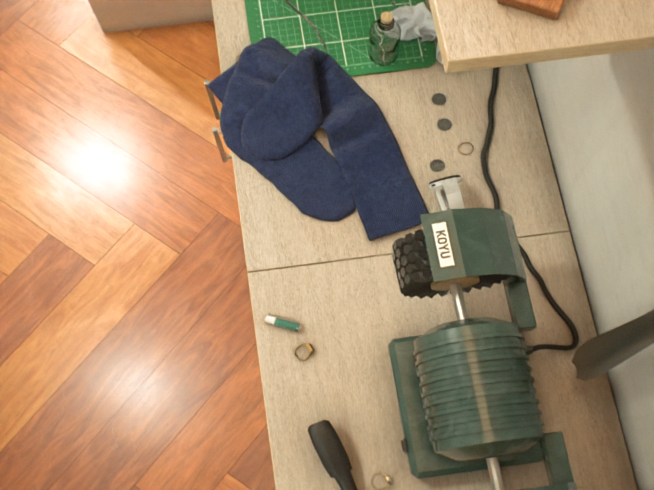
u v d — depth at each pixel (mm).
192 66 2221
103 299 2024
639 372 985
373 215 1149
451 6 671
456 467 1015
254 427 1929
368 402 1078
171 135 2159
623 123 921
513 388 908
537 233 1149
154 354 1982
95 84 2205
